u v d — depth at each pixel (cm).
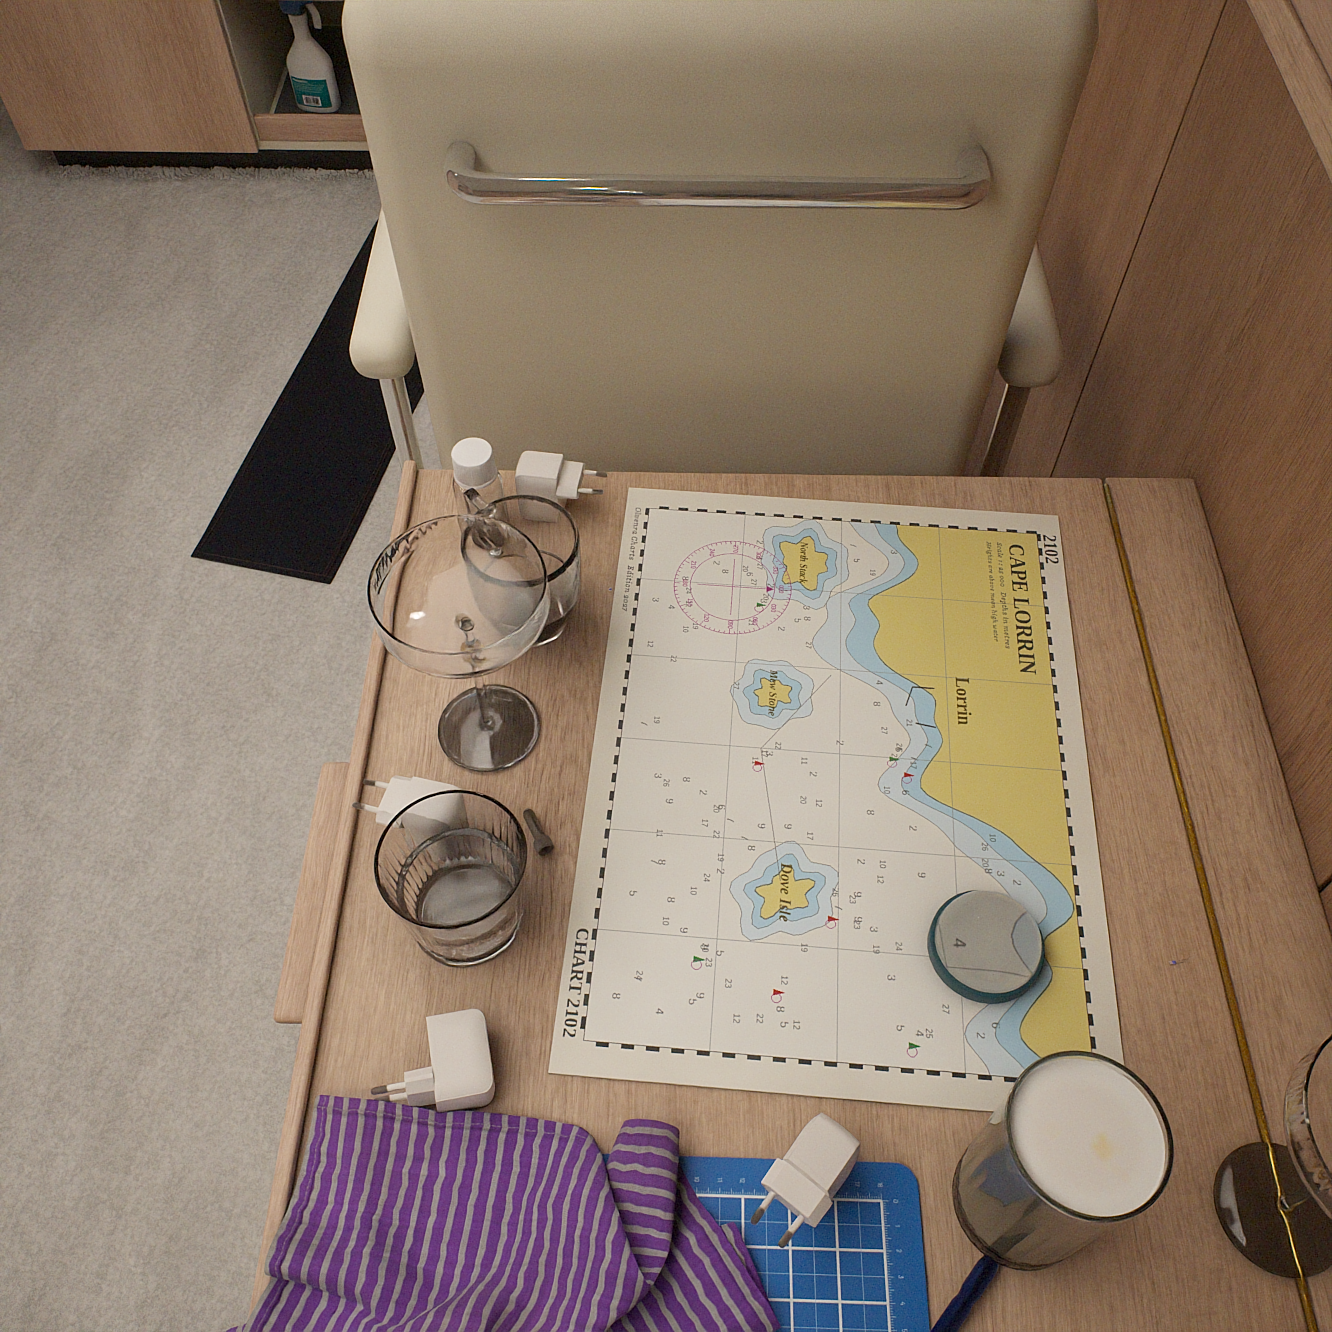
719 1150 70.9
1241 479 92.0
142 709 189.3
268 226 255.1
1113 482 99.8
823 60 78.0
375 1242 67.0
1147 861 81.1
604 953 77.3
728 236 89.4
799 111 80.9
